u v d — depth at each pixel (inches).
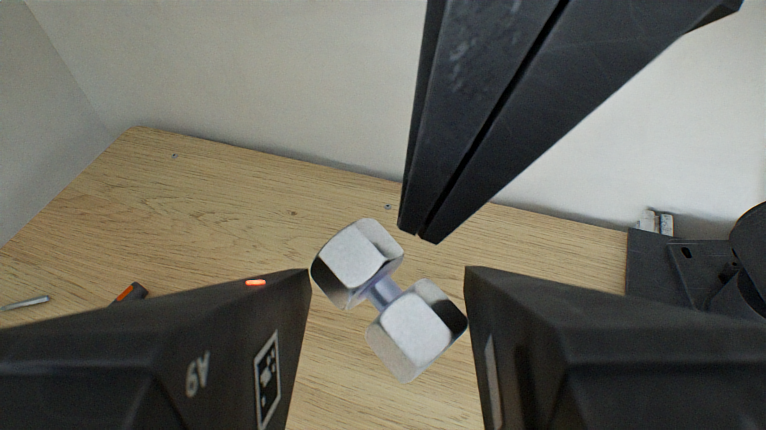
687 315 2.50
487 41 3.81
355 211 23.11
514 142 4.34
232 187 24.70
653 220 20.14
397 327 5.17
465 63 3.96
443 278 20.35
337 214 23.06
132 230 23.22
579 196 21.75
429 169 4.75
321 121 24.06
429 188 4.91
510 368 3.33
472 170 4.65
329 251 5.46
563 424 2.26
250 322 3.67
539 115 4.12
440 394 17.20
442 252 21.22
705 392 2.07
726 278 17.54
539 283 3.94
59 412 2.14
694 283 17.40
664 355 2.13
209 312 2.91
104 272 21.69
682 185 19.39
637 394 2.07
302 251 21.75
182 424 2.56
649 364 2.13
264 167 25.53
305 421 16.89
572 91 3.92
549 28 3.75
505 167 4.54
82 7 24.00
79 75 28.46
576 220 22.94
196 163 26.08
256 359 3.76
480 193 4.80
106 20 24.09
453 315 5.40
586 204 21.96
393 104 21.57
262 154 26.22
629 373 2.16
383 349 5.37
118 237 22.99
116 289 21.04
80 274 21.70
